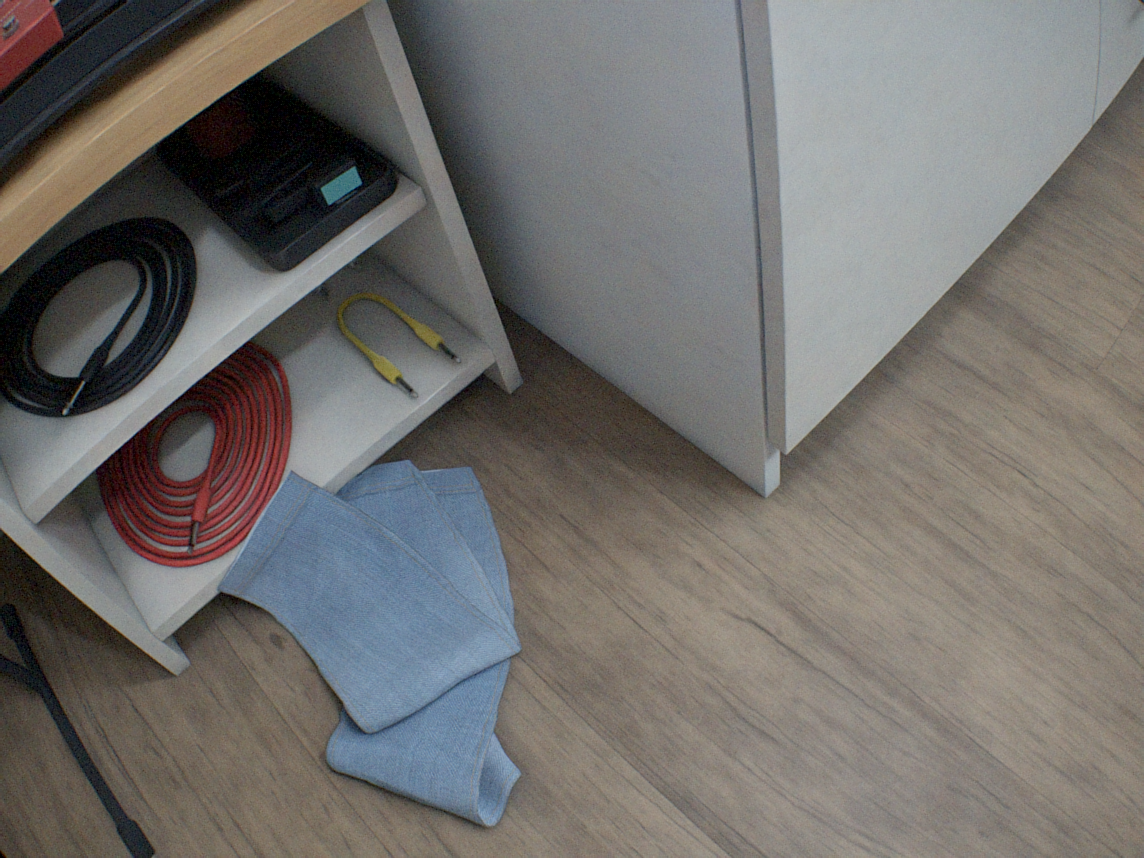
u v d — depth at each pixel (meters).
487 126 0.710
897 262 0.656
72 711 0.769
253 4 0.502
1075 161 0.944
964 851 0.578
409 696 0.695
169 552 0.763
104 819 0.699
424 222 0.747
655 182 0.584
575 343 0.878
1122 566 0.673
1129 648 0.632
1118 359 0.786
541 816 0.658
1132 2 0.813
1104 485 0.718
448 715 0.694
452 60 0.676
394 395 0.824
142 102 0.461
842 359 0.678
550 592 0.765
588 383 0.881
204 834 0.684
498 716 0.711
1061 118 0.766
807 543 0.748
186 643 0.794
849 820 0.614
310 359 0.869
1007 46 0.603
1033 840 0.566
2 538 0.909
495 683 0.713
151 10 0.466
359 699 0.697
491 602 0.763
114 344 0.665
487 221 0.842
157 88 0.465
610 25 0.502
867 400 0.814
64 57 0.458
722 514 0.777
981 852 0.574
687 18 0.449
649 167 0.577
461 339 0.848
